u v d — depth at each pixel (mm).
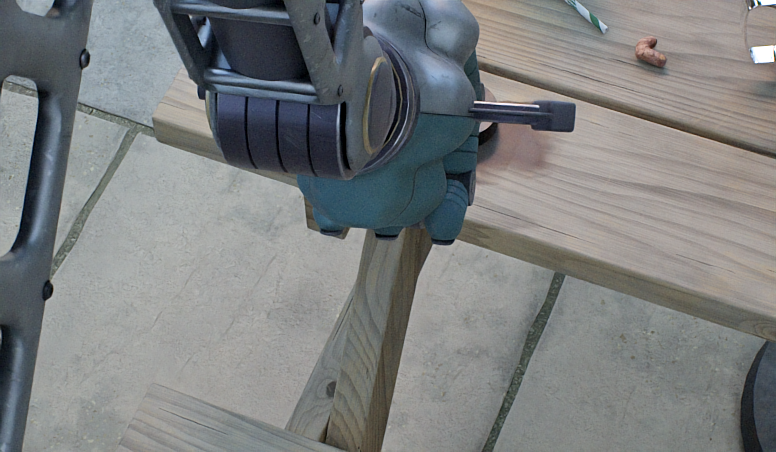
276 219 2252
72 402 2115
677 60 1435
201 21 829
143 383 2127
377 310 1567
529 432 2075
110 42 2419
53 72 477
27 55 459
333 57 795
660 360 2125
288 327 2163
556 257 1348
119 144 2324
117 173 2298
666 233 1342
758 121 1399
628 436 2069
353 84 840
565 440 2068
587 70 1431
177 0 763
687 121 1401
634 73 1428
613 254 1333
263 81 817
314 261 2215
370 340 1582
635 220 1350
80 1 487
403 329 1647
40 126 489
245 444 1587
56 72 479
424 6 1037
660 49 1441
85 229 2250
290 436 1590
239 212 2259
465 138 1030
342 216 1031
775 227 1343
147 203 2271
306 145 854
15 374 490
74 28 486
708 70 1428
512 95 1419
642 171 1375
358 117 852
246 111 854
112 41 2420
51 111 488
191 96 1426
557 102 1021
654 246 1336
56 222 496
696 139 1390
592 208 1357
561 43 1447
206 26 830
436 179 1054
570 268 1353
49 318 2180
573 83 1424
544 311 2172
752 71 1426
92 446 2082
